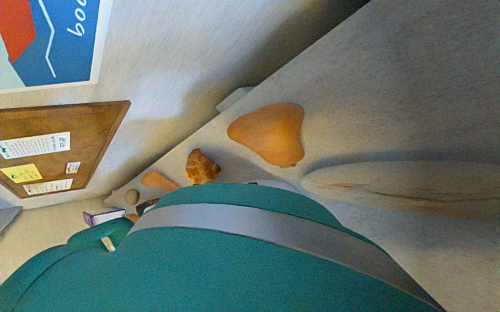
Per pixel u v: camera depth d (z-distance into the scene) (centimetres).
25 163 41.5
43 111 24.8
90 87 23.5
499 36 11.0
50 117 27.0
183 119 37.3
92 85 23.2
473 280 13.7
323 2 18.6
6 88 20.9
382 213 16.7
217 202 5.7
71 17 15.2
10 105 23.8
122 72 22.2
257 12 18.2
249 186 8.0
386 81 14.8
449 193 12.1
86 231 31.6
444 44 12.4
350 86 16.4
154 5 15.7
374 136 16.0
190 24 18.0
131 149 47.8
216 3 16.6
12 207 93.4
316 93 18.5
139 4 15.4
